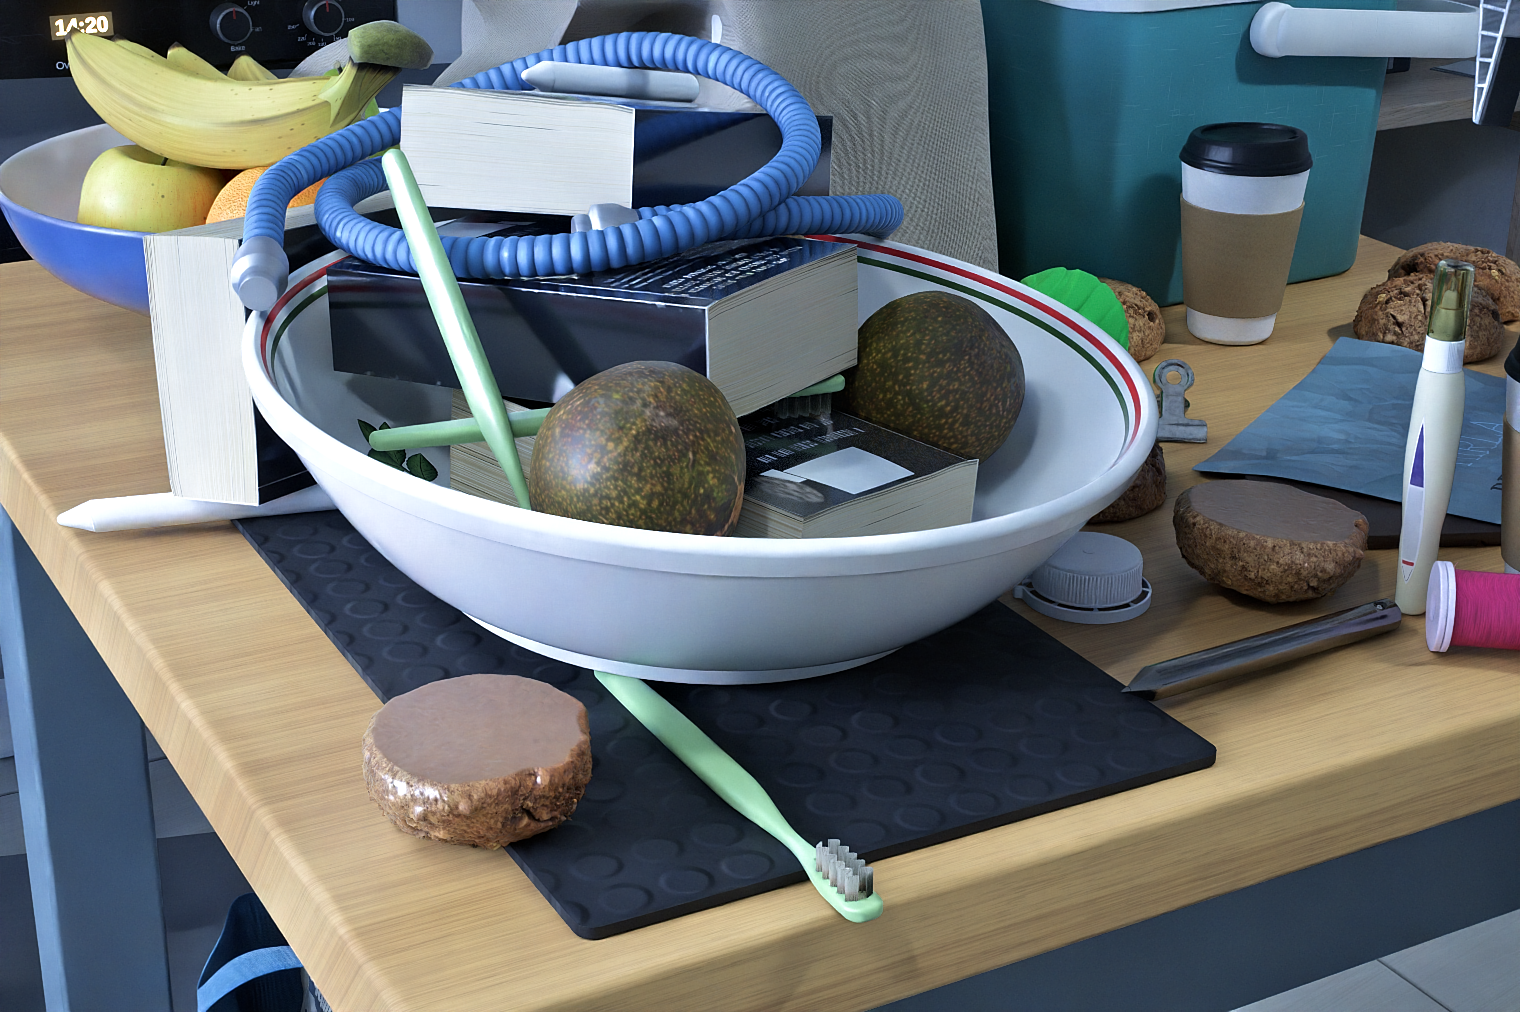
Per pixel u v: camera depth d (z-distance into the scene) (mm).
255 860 755
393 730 717
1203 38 1188
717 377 799
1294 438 1059
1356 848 797
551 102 873
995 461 928
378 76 1090
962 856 719
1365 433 1067
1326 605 895
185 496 927
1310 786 774
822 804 739
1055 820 741
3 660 1340
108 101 1117
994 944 725
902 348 875
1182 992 848
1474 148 3560
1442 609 839
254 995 1495
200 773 804
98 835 1345
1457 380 848
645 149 867
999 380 879
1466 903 915
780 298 828
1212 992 856
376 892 696
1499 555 942
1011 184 1246
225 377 904
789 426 860
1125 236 1212
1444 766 806
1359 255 1345
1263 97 1224
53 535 968
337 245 885
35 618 1280
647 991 661
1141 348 1155
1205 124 1210
